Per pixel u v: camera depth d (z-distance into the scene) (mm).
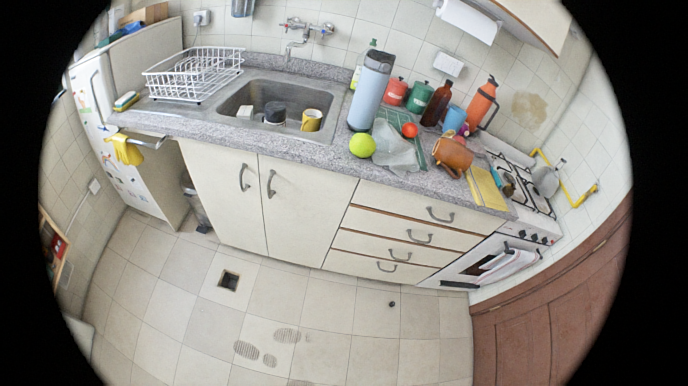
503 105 830
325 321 1067
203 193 765
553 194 728
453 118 733
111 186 947
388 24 689
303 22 723
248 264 1176
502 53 642
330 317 1087
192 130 507
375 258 962
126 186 881
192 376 684
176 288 960
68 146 480
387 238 815
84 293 615
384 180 554
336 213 735
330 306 1128
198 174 679
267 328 975
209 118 548
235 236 1011
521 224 656
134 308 781
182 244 1133
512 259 710
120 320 688
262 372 817
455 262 921
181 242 1139
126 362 538
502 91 779
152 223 1148
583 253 507
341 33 748
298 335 988
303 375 853
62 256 396
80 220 659
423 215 680
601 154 442
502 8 334
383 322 1117
